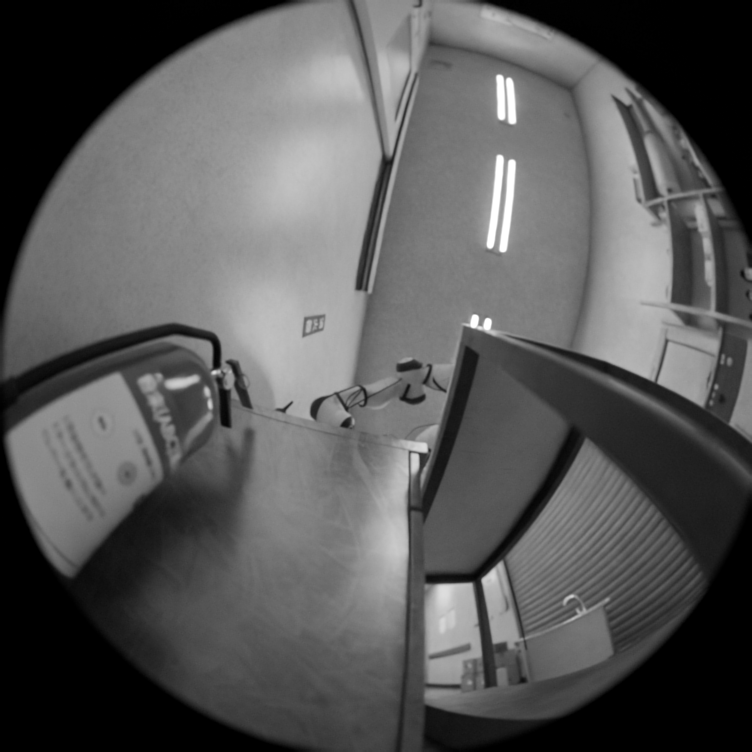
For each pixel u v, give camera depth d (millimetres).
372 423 2609
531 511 502
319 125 399
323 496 279
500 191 1665
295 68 157
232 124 171
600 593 654
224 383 277
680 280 531
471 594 2444
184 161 144
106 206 69
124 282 148
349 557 199
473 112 1335
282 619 112
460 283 2065
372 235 1458
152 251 176
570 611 790
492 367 408
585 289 1875
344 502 277
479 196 1751
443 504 526
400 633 120
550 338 2131
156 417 133
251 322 490
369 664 85
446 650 1963
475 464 479
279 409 578
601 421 83
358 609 141
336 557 196
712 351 314
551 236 1779
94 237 74
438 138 1547
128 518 119
